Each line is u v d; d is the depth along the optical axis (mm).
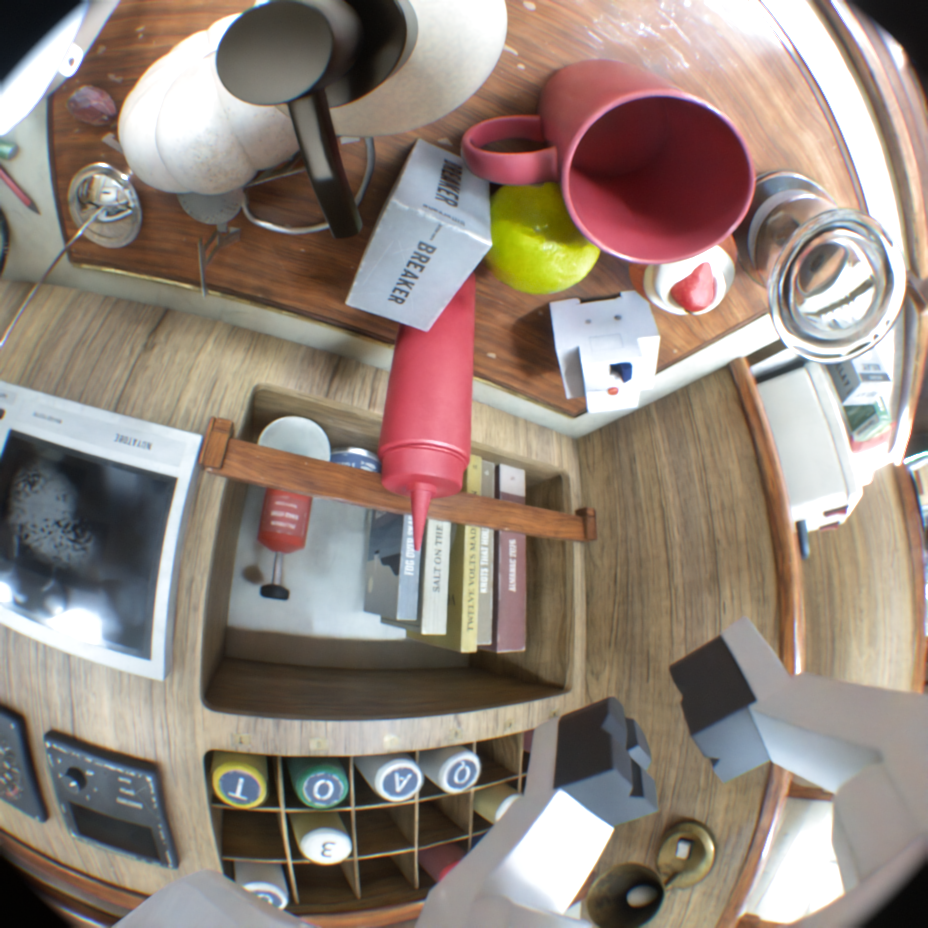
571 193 132
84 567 155
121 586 170
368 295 170
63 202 107
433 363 198
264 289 259
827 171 101
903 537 663
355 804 235
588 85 82
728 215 103
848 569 861
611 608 398
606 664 378
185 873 104
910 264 115
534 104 129
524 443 452
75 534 156
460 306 223
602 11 67
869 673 632
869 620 715
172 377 251
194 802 151
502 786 301
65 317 187
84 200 111
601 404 294
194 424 254
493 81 118
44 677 114
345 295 275
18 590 111
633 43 81
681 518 348
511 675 479
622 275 242
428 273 157
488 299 280
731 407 316
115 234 156
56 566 140
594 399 288
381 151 159
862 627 733
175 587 208
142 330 239
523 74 112
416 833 243
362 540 550
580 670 393
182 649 200
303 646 451
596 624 410
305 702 278
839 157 85
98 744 124
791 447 278
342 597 506
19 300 146
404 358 204
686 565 329
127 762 128
